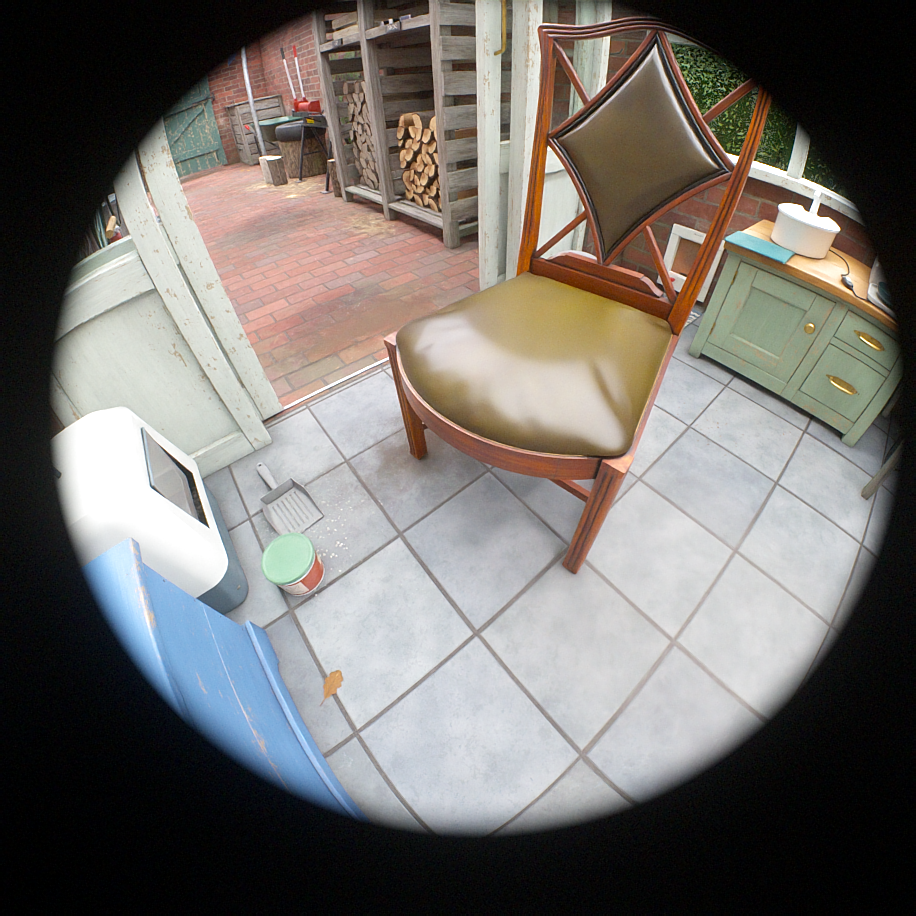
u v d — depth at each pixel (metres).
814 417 1.176
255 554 0.882
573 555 0.797
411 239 2.309
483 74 1.025
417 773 0.580
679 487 1.003
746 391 1.274
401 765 0.589
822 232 0.969
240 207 3.107
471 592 0.822
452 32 1.997
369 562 0.873
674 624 0.755
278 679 0.641
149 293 0.729
